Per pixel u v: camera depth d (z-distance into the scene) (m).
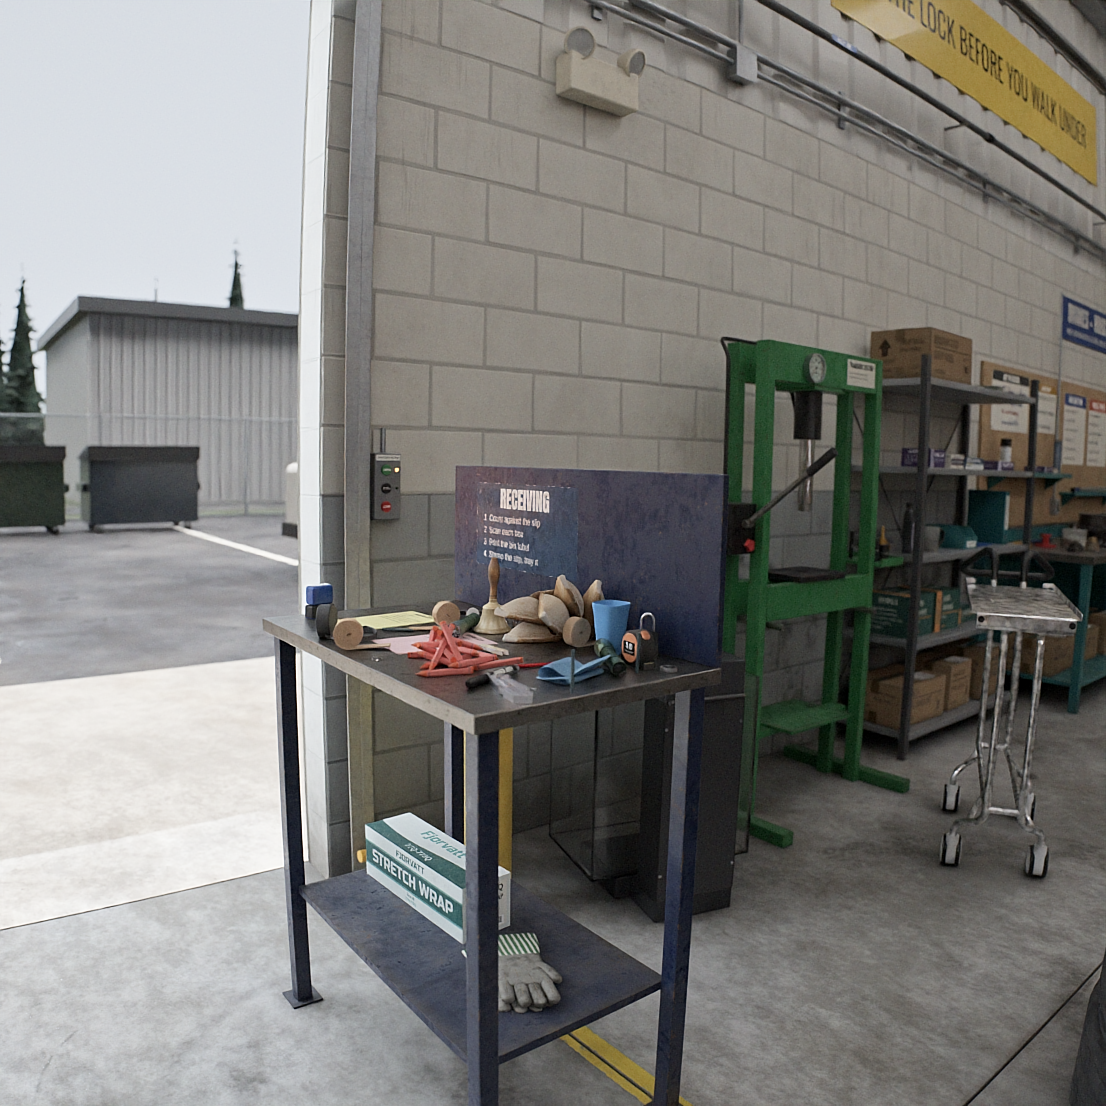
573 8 2.943
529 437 3.018
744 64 3.423
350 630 1.684
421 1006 1.586
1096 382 6.275
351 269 2.447
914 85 4.122
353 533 2.538
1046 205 5.494
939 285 4.638
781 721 3.415
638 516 1.742
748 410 3.713
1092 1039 1.537
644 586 1.738
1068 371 5.894
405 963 1.733
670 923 1.659
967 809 3.361
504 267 2.886
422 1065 1.857
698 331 3.482
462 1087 1.788
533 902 2.012
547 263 2.992
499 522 2.128
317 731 2.705
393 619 2.011
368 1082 1.788
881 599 4.122
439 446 2.803
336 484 2.595
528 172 2.903
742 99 3.523
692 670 1.583
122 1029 1.892
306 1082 1.773
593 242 3.106
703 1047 1.939
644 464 3.365
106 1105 1.632
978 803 2.807
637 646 1.551
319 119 2.504
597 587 1.791
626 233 3.198
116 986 2.062
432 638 1.577
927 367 3.758
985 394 4.152
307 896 1.998
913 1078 1.795
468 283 2.807
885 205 4.246
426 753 2.883
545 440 3.062
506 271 2.892
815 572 3.425
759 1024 2.025
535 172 2.921
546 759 3.206
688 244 3.402
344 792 2.706
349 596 2.549
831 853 2.993
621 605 1.667
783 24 3.650
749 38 3.520
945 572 4.945
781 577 3.355
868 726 4.138
